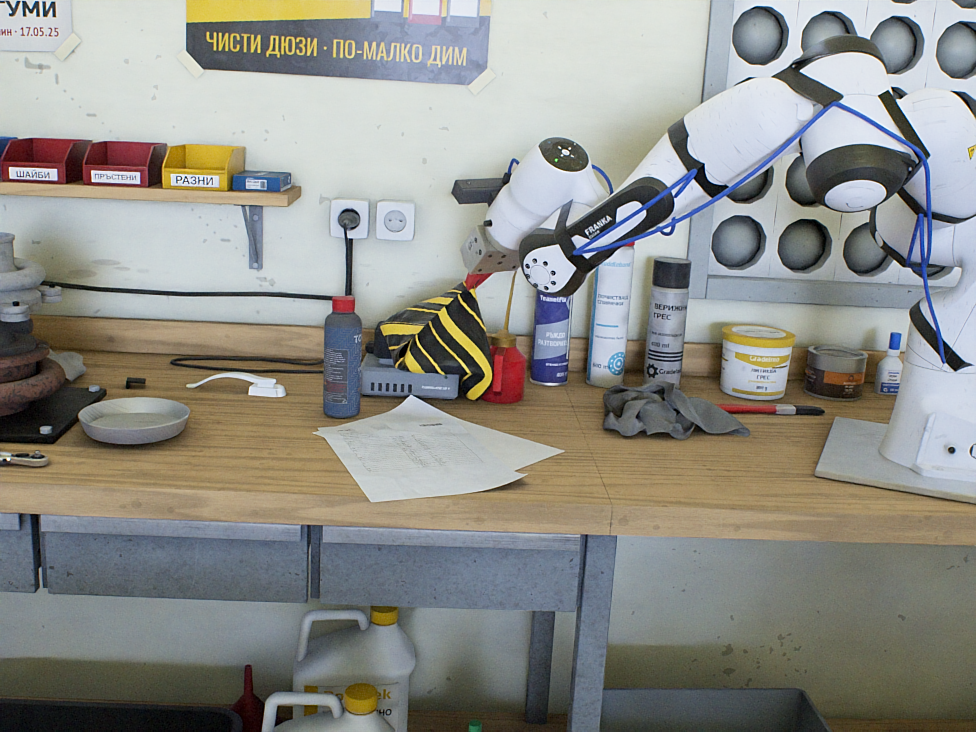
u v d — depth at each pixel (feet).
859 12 6.206
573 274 4.648
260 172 6.002
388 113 6.160
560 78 6.146
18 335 5.109
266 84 6.093
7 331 4.921
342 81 6.105
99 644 6.933
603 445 5.114
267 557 4.508
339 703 5.177
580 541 4.543
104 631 6.911
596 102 6.187
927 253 4.347
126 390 5.580
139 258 6.314
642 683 7.150
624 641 7.065
